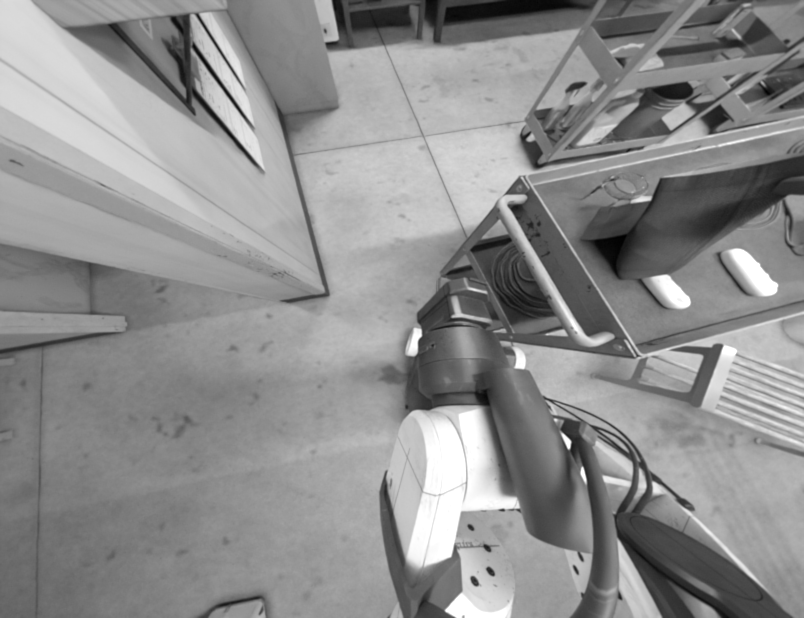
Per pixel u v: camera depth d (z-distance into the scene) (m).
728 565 0.215
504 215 0.392
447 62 1.643
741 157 0.465
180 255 0.488
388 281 1.272
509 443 0.115
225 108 0.646
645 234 0.338
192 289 1.254
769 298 0.398
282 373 1.159
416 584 0.103
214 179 0.518
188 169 0.442
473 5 1.779
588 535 0.083
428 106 1.552
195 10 0.295
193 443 1.085
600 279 0.404
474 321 0.213
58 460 1.066
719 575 0.201
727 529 1.022
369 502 1.037
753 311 0.393
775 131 0.474
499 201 0.398
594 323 0.423
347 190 1.401
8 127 0.210
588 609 0.065
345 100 1.559
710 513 1.035
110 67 0.343
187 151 0.456
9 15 0.242
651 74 0.875
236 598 0.957
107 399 1.126
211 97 0.584
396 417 1.116
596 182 0.449
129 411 1.115
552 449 0.105
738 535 1.017
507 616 0.113
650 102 1.145
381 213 1.367
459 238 1.333
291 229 0.954
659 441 1.100
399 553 0.112
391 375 1.160
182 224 0.383
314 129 1.503
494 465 0.121
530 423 0.114
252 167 0.755
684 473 1.070
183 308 1.230
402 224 1.351
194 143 0.487
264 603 0.954
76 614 0.942
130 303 1.235
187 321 1.215
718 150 0.468
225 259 0.550
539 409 0.120
